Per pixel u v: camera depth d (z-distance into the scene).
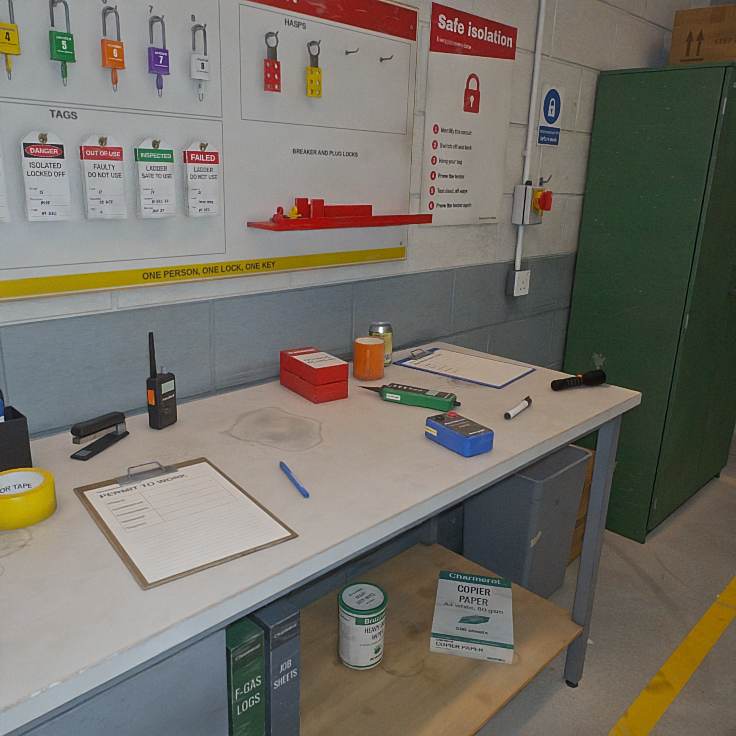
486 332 2.338
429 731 1.487
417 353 1.969
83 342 1.314
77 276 1.263
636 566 2.532
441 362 1.869
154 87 1.287
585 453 2.275
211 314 1.516
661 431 2.547
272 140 1.507
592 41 2.406
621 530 2.740
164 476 1.133
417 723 1.508
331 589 2.041
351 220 1.586
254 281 1.577
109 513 1.008
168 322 1.438
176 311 1.446
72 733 0.754
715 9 2.521
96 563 0.890
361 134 1.694
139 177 1.278
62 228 1.224
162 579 0.855
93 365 1.340
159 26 1.268
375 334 1.788
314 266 1.680
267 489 1.110
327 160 1.634
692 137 2.287
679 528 2.820
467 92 1.968
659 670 1.999
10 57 1.104
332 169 1.651
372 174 1.753
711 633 2.171
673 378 2.481
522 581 2.164
